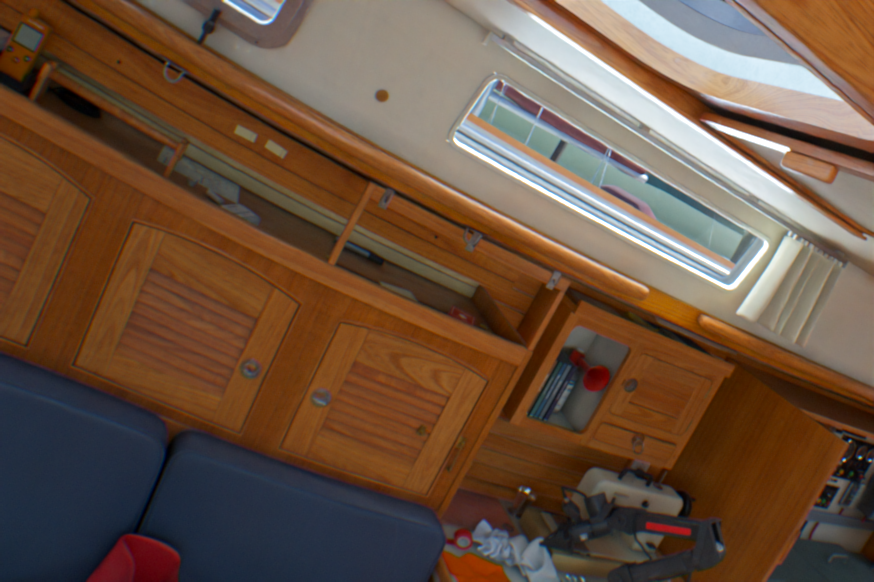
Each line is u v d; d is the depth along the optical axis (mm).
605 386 2019
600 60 883
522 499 1992
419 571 1432
